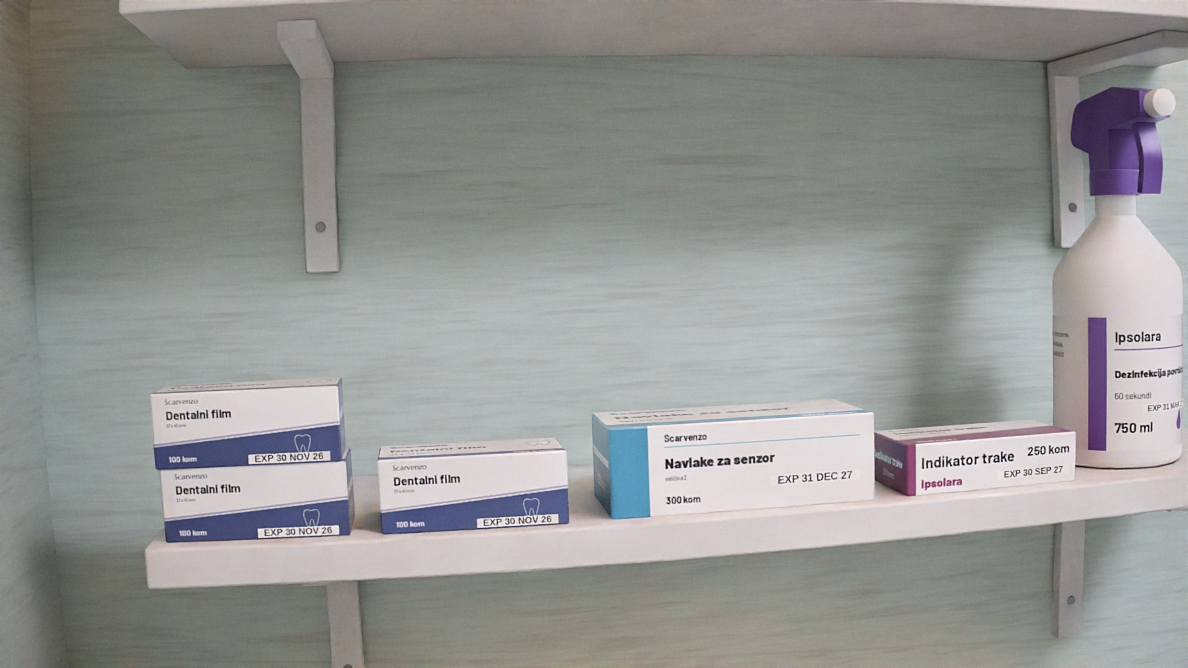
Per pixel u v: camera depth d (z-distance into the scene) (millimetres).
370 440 836
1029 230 906
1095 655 939
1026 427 744
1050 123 901
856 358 889
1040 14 705
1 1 717
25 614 725
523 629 861
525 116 840
